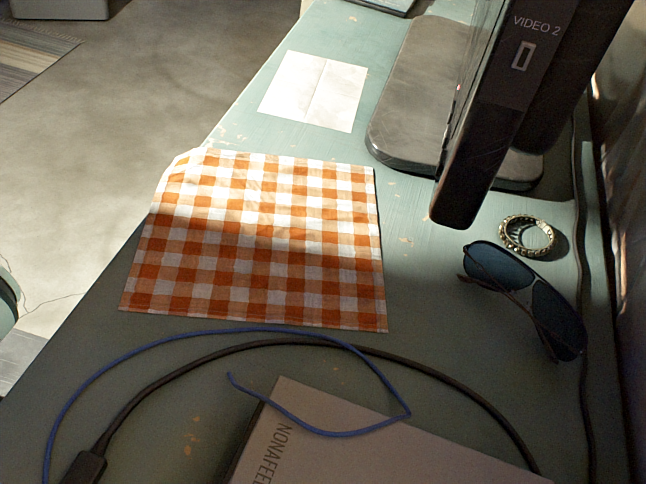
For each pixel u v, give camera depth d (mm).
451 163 454
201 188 615
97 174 1752
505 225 635
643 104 757
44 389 433
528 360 520
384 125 717
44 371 443
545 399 493
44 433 410
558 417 483
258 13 2684
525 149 498
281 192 628
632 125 781
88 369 450
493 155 434
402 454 390
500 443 458
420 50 877
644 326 531
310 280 547
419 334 522
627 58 842
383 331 517
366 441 392
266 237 578
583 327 487
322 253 574
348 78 827
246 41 2478
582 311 573
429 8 1049
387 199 650
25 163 1739
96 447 399
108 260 1525
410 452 391
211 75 2244
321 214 613
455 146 445
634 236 640
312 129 725
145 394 435
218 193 613
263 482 363
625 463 462
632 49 833
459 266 592
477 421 469
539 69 379
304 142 703
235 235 574
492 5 487
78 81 2082
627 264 627
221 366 469
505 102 402
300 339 492
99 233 1587
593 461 454
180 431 426
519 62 377
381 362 495
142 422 427
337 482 370
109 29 2375
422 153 686
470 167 447
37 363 447
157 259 537
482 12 594
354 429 397
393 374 488
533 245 632
